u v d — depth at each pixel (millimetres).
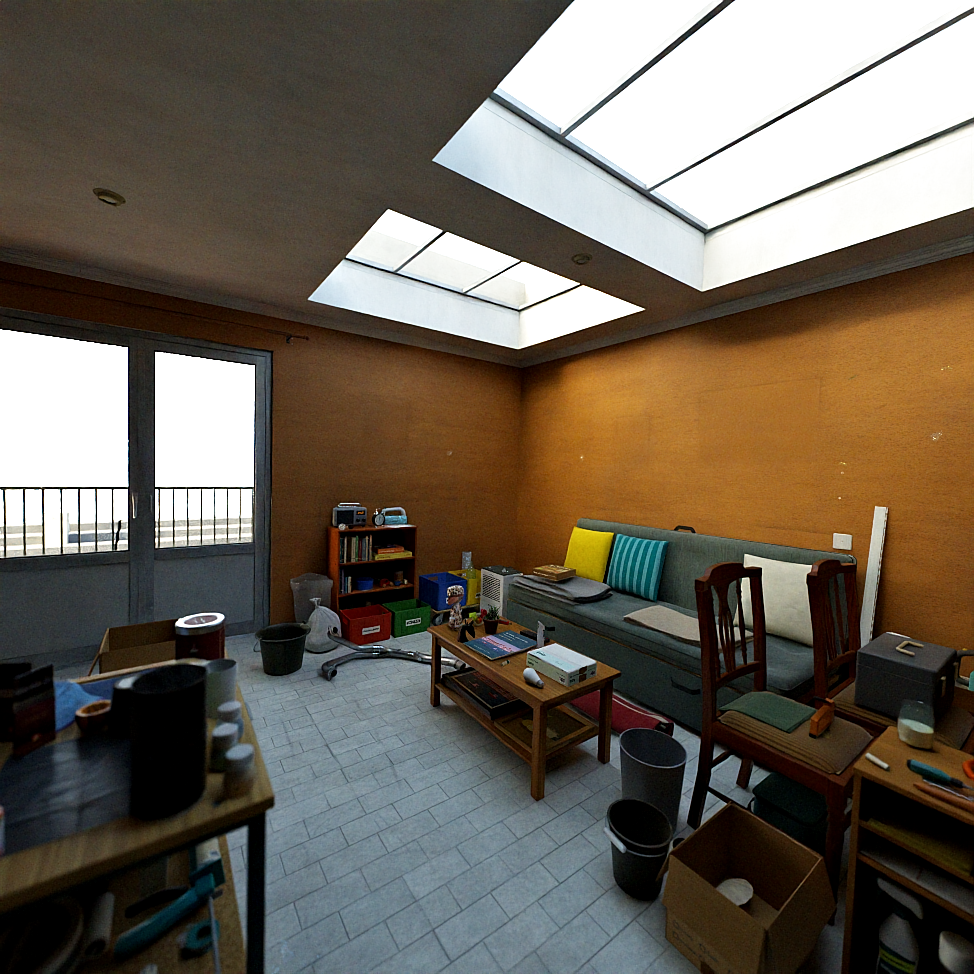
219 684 938
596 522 3636
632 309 3170
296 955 1173
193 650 1129
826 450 2531
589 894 1366
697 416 3143
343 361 3603
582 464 4007
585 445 3978
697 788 1611
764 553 2605
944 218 1922
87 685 1038
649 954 1201
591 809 1711
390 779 1843
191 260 2538
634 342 3564
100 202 1988
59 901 700
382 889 1363
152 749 657
